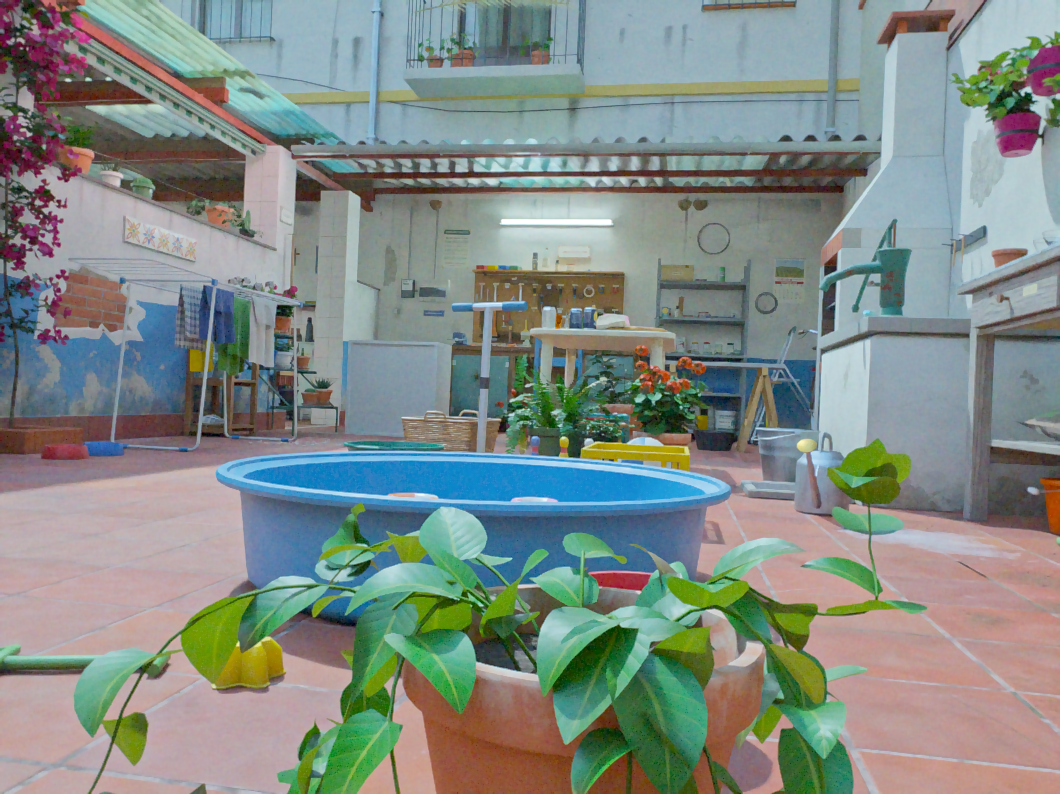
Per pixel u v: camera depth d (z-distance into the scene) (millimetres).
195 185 9393
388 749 414
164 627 1197
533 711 438
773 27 8404
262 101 6633
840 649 1229
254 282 6446
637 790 454
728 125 8473
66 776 737
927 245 4854
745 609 551
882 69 7280
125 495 2556
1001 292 2553
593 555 648
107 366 4823
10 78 4050
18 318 4016
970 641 1302
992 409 3020
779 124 8384
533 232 8821
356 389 6631
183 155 7761
